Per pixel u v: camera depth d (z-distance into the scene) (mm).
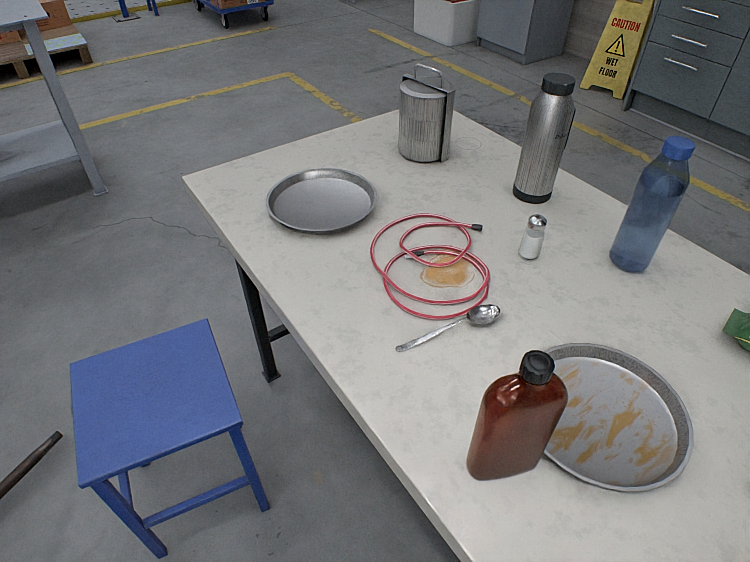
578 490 609
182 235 2193
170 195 2424
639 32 3047
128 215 2305
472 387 720
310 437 1484
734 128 2610
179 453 1445
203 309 1867
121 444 968
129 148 2772
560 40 3742
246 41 4083
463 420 681
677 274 895
